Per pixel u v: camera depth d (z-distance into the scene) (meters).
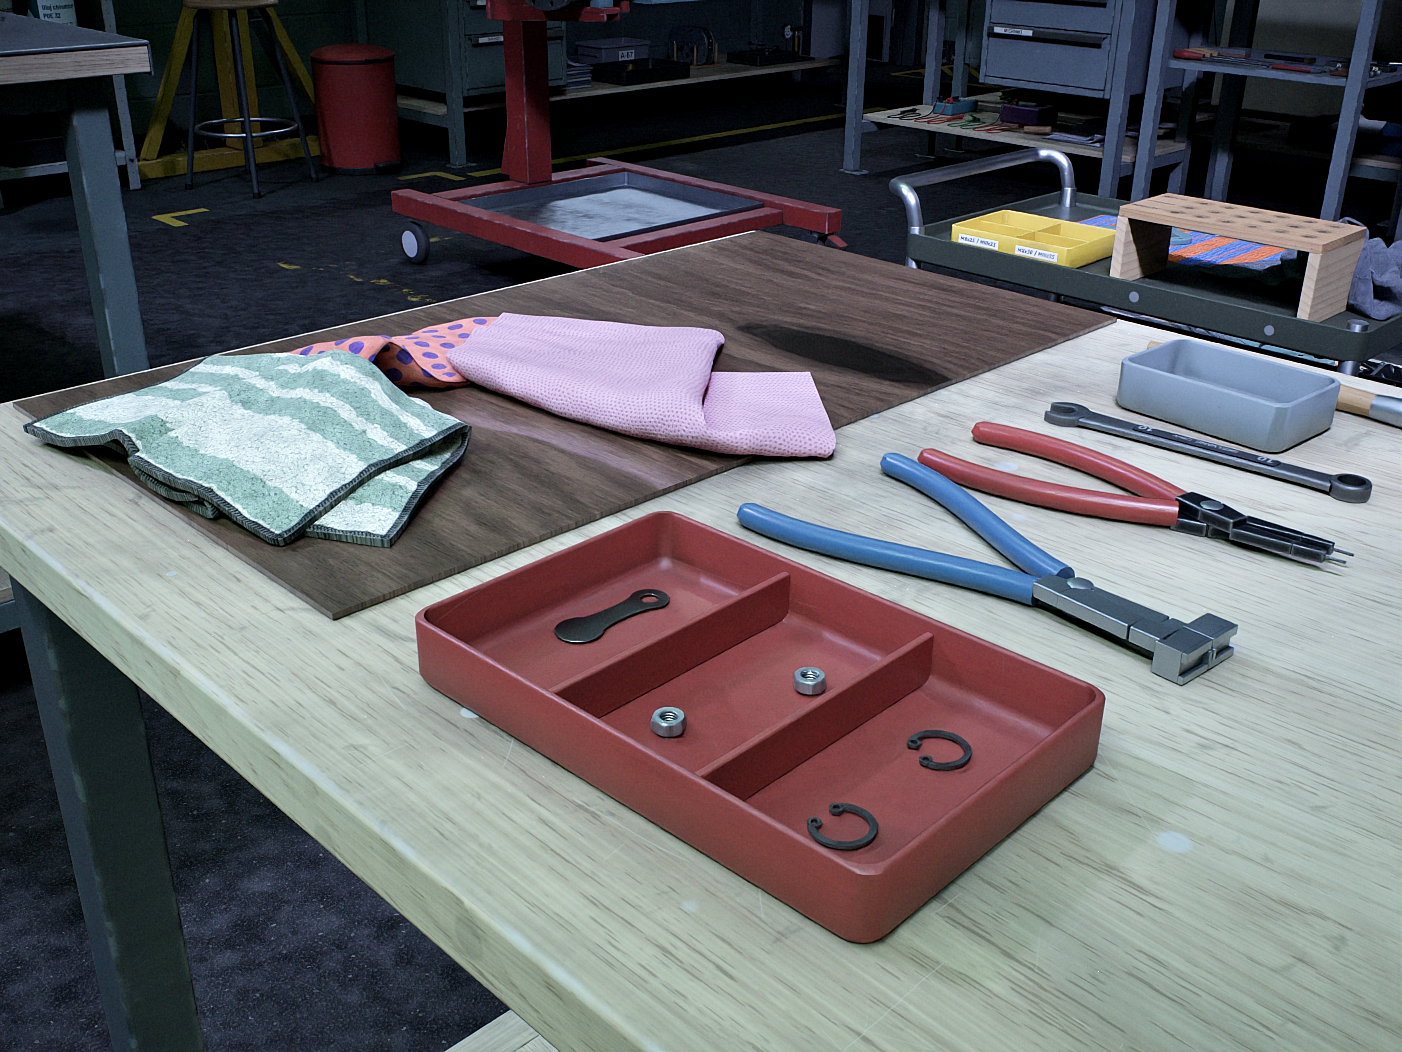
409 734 0.440
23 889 1.571
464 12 5.101
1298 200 4.922
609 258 3.363
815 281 0.910
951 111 5.257
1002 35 4.657
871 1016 0.334
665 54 6.768
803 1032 0.329
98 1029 1.385
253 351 0.769
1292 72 4.050
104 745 0.725
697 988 0.342
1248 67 4.141
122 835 0.749
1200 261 2.036
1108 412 0.706
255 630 0.498
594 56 6.212
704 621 0.468
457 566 0.537
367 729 0.442
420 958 1.479
